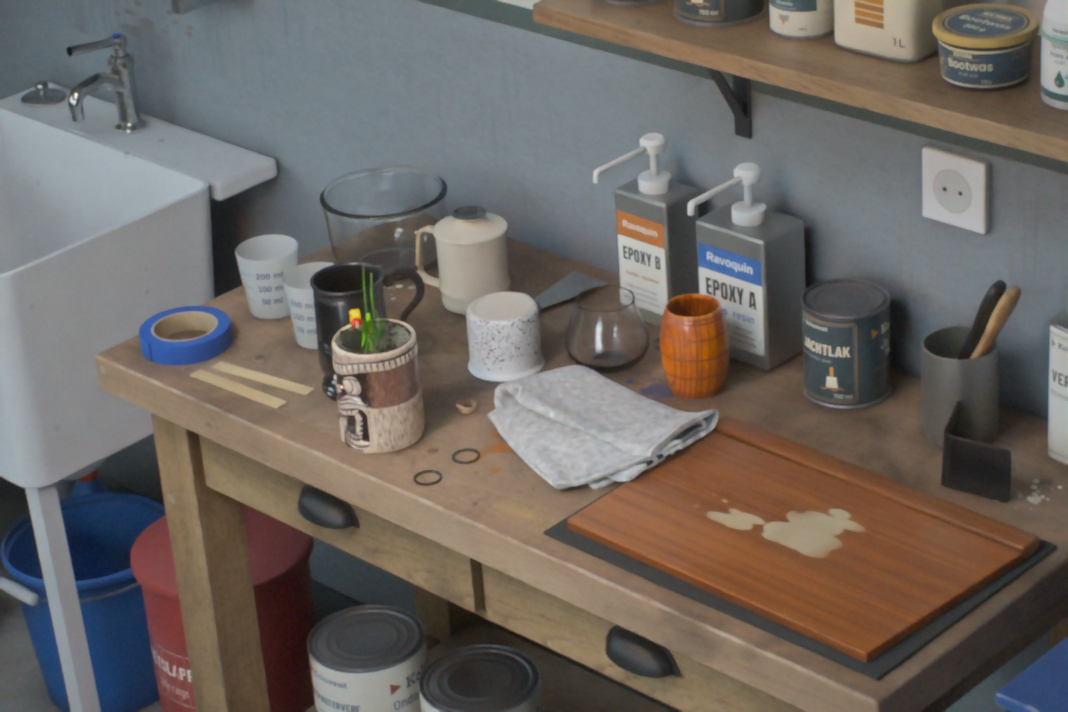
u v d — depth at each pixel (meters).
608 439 2.878
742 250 3.011
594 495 2.834
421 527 2.872
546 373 3.002
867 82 2.641
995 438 2.884
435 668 3.345
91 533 4.121
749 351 3.066
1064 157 2.483
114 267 3.584
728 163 3.116
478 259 3.195
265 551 3.629
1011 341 2.911
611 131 3.238
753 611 2.599
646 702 3.526
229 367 3.163
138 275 3.622
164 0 3.798
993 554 2.644
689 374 2.991
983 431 2.862
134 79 3.850
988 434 2.868
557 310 3.244
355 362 2.900
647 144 3.097
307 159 3.701
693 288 3.175
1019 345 2.905
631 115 3.202
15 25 4.103
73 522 4.106
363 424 2.938
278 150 3.741
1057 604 2.666
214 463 3.231
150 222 3.606
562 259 3.375
